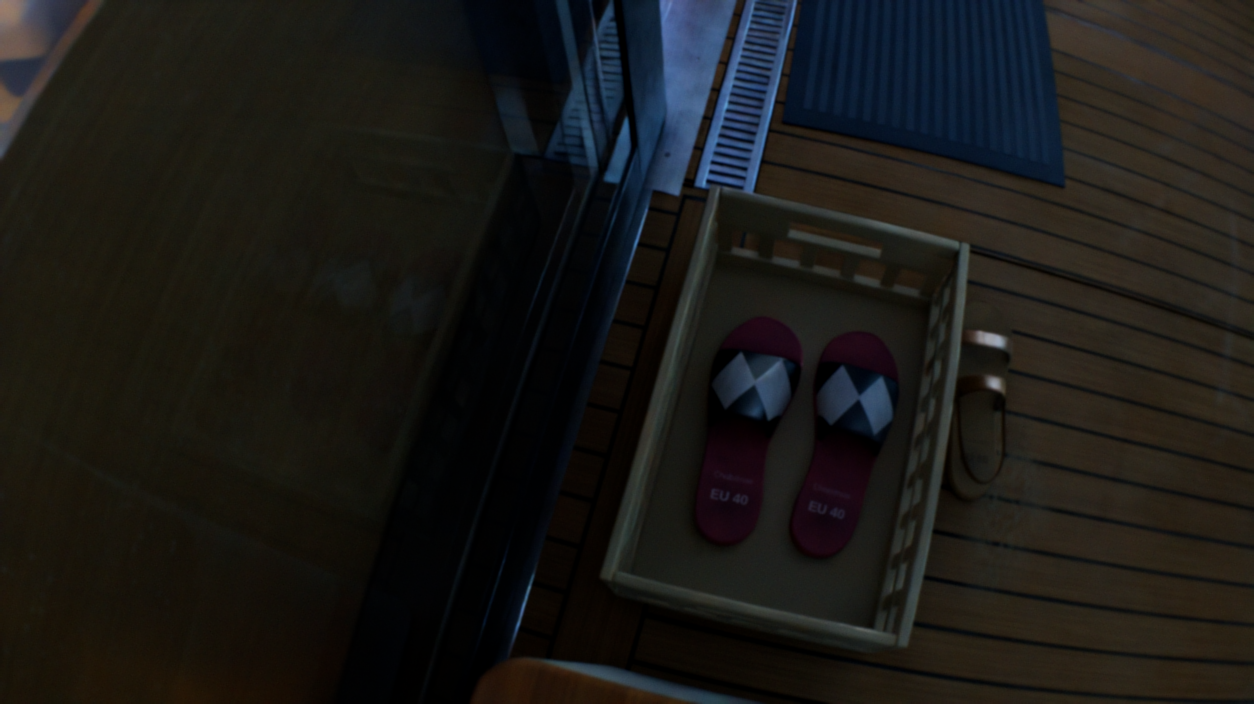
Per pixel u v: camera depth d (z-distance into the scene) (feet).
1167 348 3.127
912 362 3.172
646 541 2.986
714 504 2.930
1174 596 2.696
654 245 3.504
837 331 3.248
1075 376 3.124
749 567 2.918
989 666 2.709
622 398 3.251
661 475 3.079
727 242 3.267
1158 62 3.785
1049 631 2.729
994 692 2.665
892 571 2.775
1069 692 2.617
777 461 3.065
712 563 2.935
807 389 3.165
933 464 2.494
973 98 3.695
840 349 3.130
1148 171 3.495
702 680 2.804
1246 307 3.159
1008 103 3.675
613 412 3.231
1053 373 3.139
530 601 2.965
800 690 2.757
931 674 2.727
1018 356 3.182
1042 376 3.138
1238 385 3.014
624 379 3.281
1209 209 3.387
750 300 3.329
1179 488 2.875
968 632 2.773
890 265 3.024
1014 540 2.891
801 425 3.111
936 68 3.777
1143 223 3.381
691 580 2.917
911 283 3.348
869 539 2.918
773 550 2.935
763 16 4.001
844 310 3.281
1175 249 3.314
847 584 2.860
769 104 3.760
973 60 3.794
